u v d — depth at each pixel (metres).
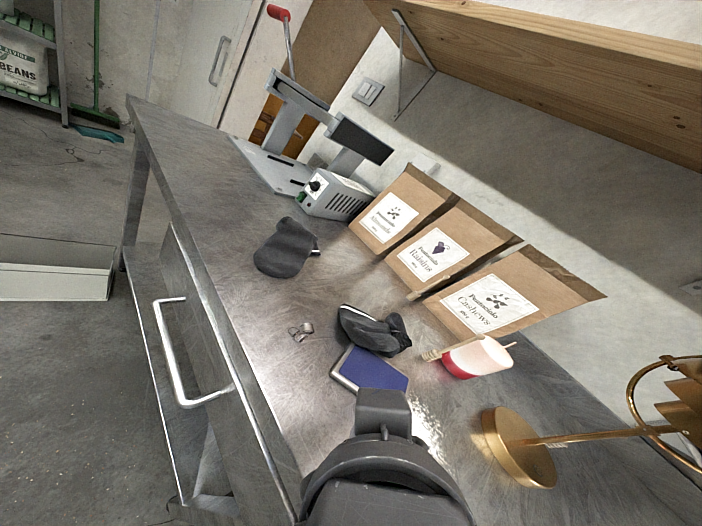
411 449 0.107
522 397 0.470
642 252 0.454
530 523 0.266
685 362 0.245
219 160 0.589
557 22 0.333
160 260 0.445
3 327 0.764
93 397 0.748
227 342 0.273
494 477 0.289
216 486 0.595
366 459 0.100
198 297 0.318
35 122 1.579
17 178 1.195
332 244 0.556
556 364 0.531
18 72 1.438
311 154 1.048
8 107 1.555
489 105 0.604
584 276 0.507
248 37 1.303
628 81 0.328
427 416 0.308
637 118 0.379
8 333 0.759
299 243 0.445
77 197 1.295
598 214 0.489
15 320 0.791
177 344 0.798
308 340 0.302
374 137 0.576
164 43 1.833
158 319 0.311
